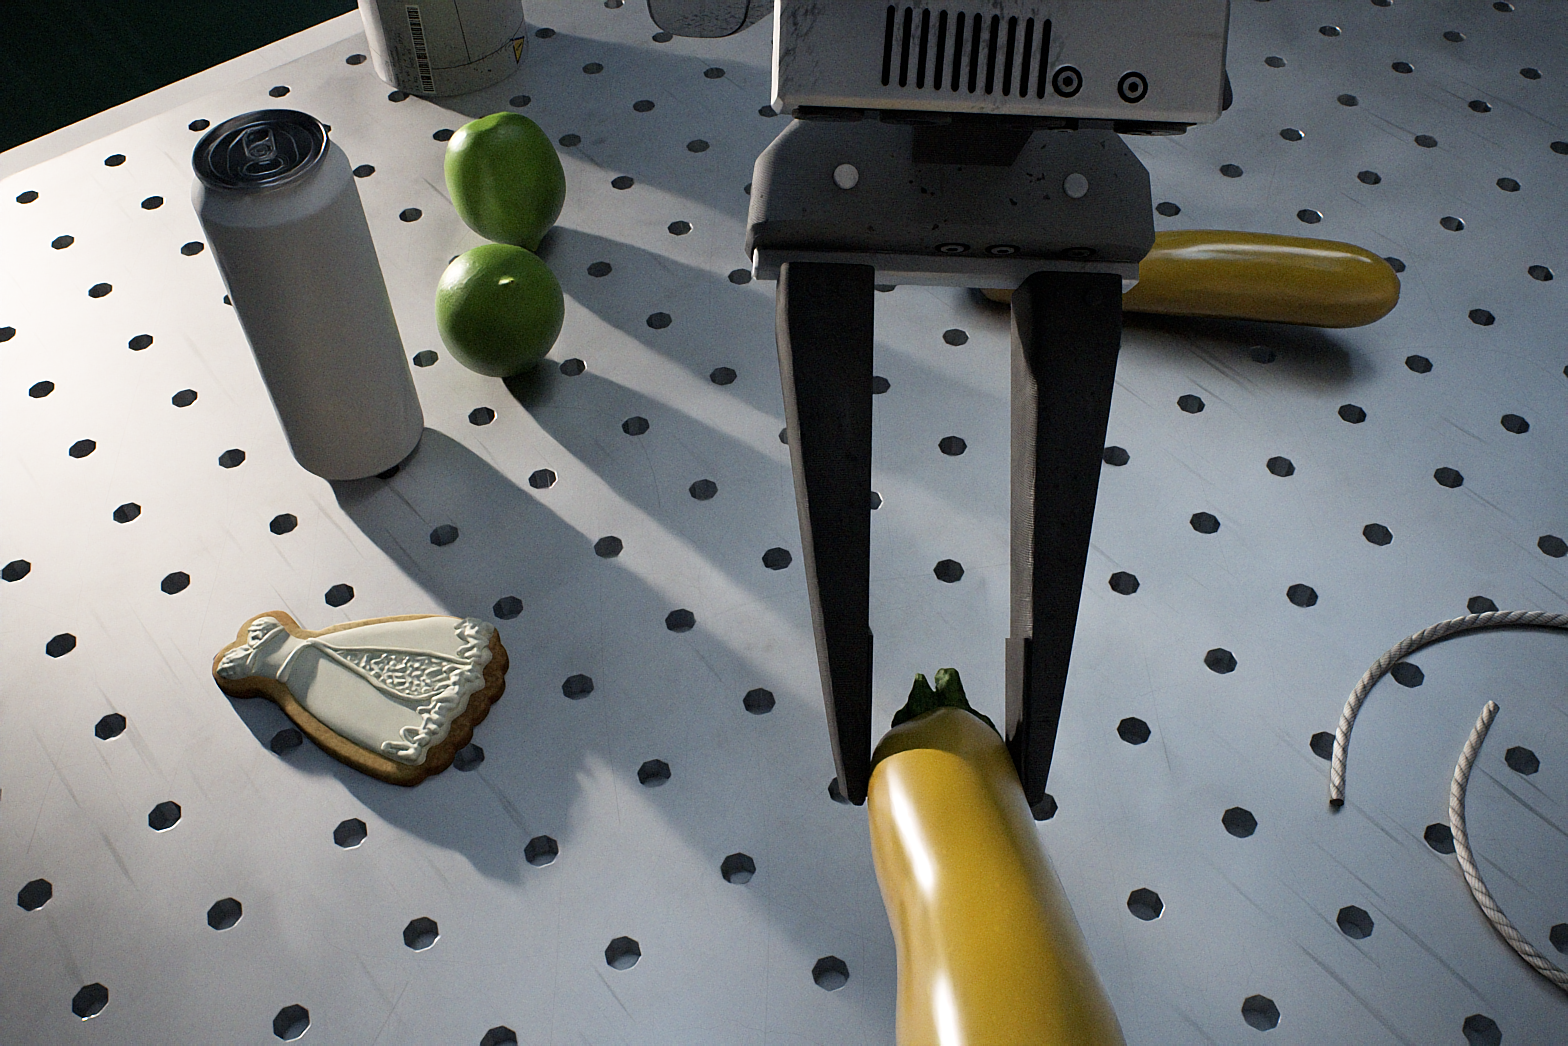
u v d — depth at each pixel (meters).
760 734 0.566
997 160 0.337
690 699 0.577
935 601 0.605
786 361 0.342
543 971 0.506
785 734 0.566
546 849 0.548
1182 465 0.650
